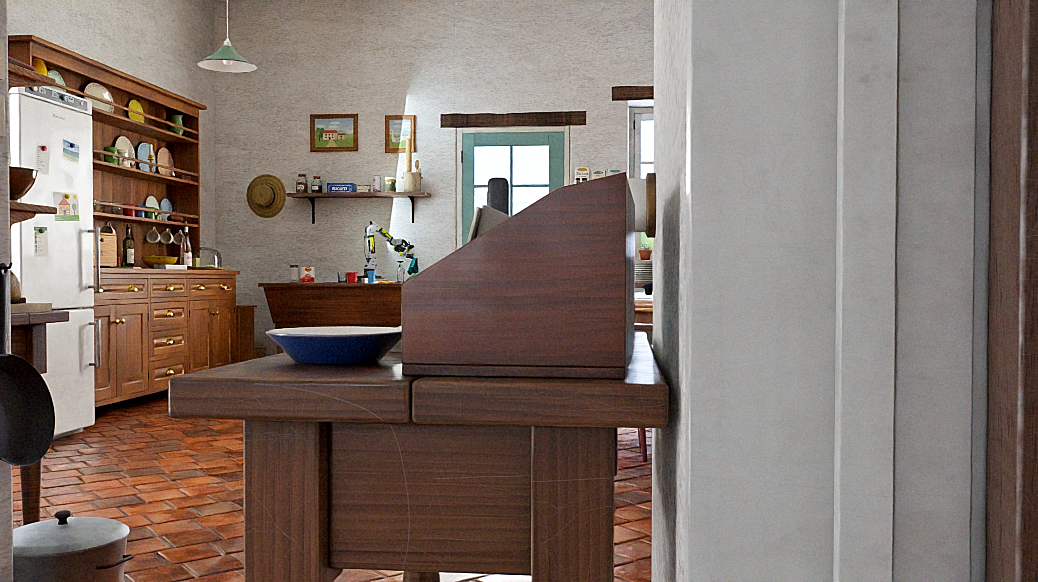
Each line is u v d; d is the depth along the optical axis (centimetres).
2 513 177.7
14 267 431.9
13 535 194.4
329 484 64.6
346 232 779.2
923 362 48.4
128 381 560.2
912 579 48.7
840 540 47.9
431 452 63.7
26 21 540.9
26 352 223.8
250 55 785.4
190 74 745.6
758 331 49.3
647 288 462.9
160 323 597.2
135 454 431.7
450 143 767.6
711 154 49.4
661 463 84.4
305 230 783.2
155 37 689.7
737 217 49.3
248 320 733.1
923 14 48.0
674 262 64.2
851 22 47.3
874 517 47.7
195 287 646.0
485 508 63.4
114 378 543.4
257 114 785.8
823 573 49.2
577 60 754.3
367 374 61.6
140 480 375.9
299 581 63.1
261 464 63.2
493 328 59.8
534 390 57.0
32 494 225.7
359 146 776.4
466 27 764.1
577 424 56.8
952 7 47.8
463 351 60.1
